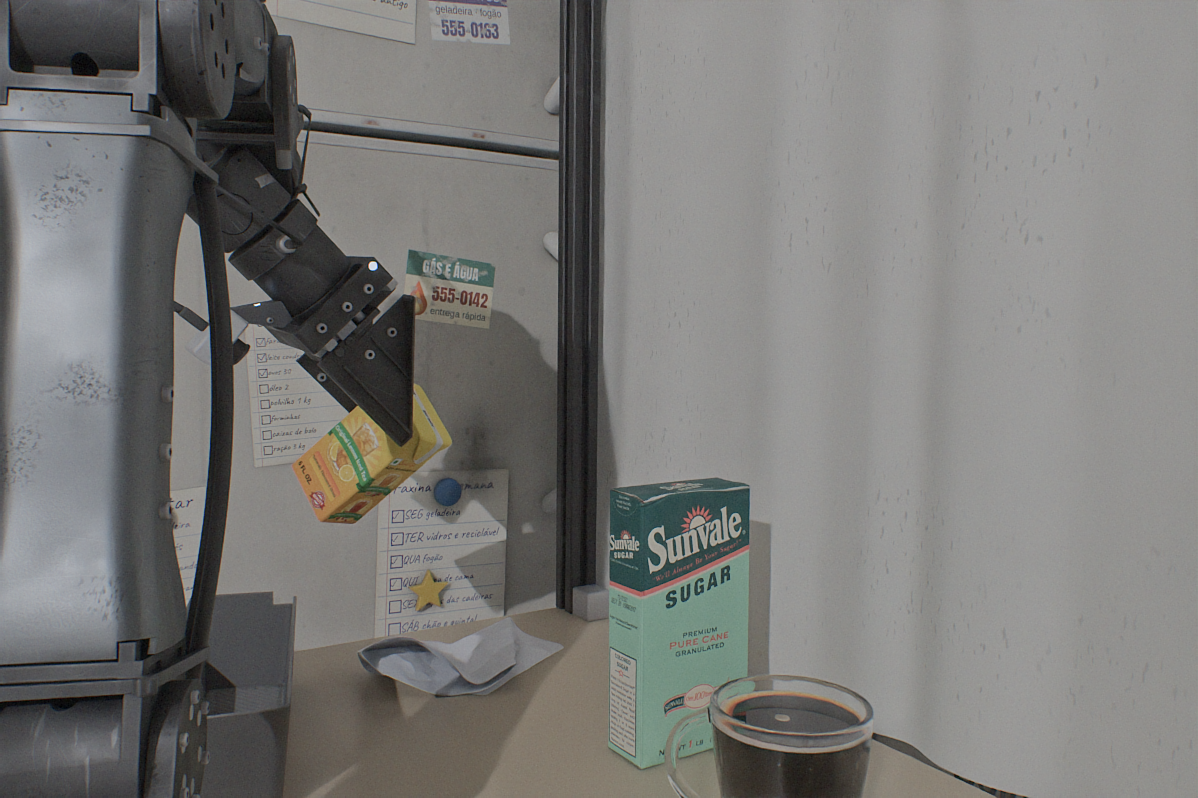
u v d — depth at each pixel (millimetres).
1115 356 551
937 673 646
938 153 642
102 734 326
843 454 720
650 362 901
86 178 342
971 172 612
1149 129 530
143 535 341
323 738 678
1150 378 532
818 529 747
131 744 325
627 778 622
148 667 335
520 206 1093
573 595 965
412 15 1007
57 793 320
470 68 1046
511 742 674
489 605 1098
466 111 1047
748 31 787
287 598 981
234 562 952
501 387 1094
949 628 635
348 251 990
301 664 823
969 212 614
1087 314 566
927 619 657
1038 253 583
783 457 763
